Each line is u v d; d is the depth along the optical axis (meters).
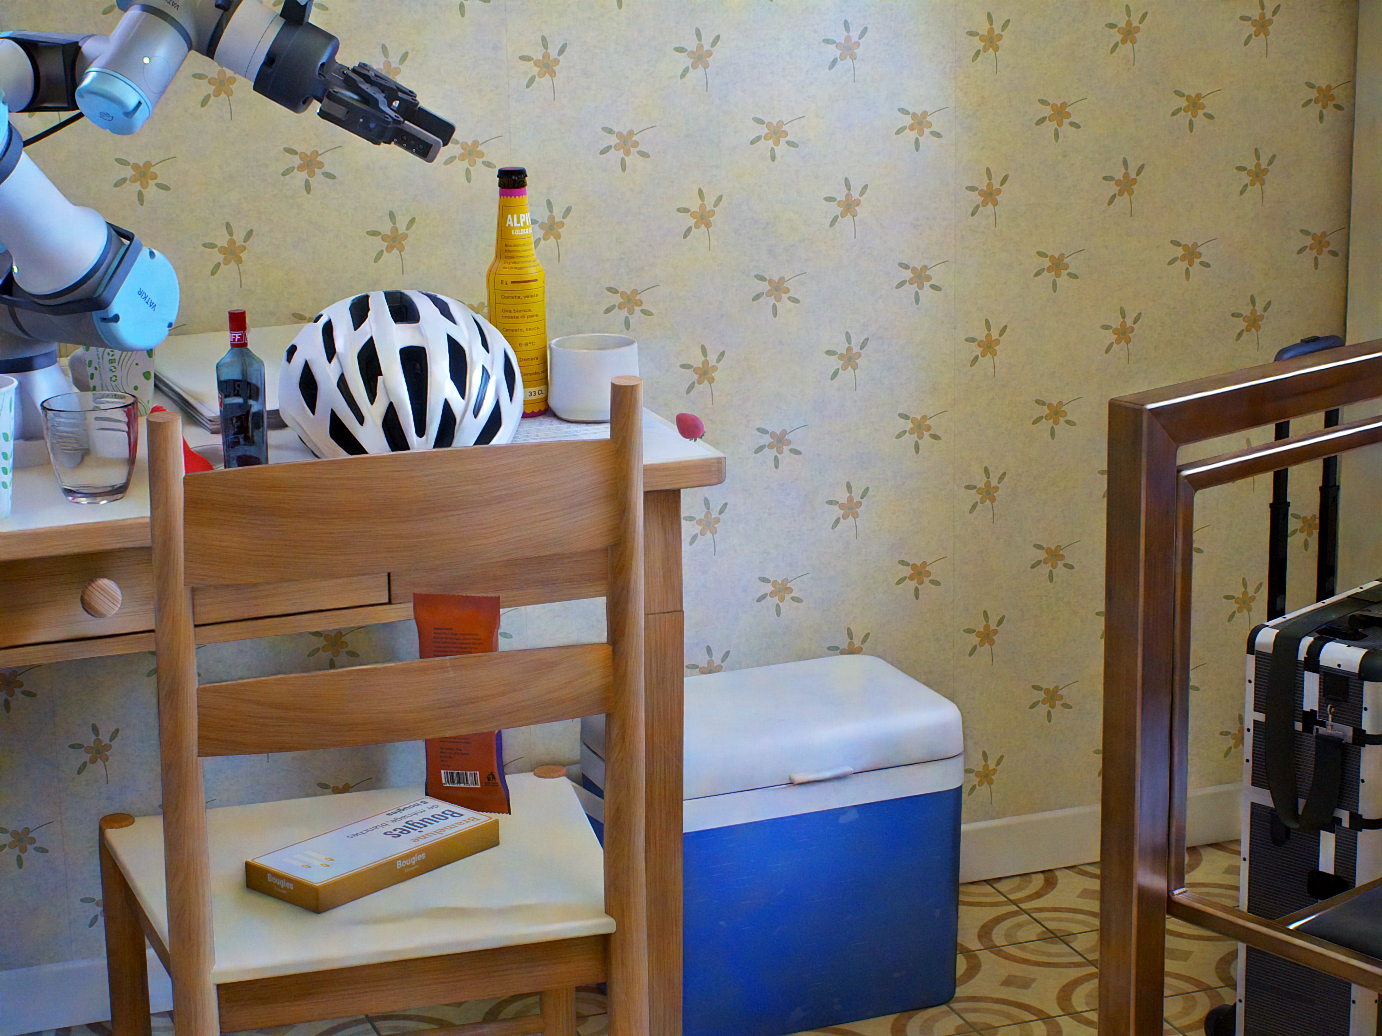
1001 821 3.647
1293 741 2.990
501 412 2.556
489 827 2.499
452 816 2.513
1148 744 2.390
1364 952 2.325
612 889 2.349
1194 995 3.317
